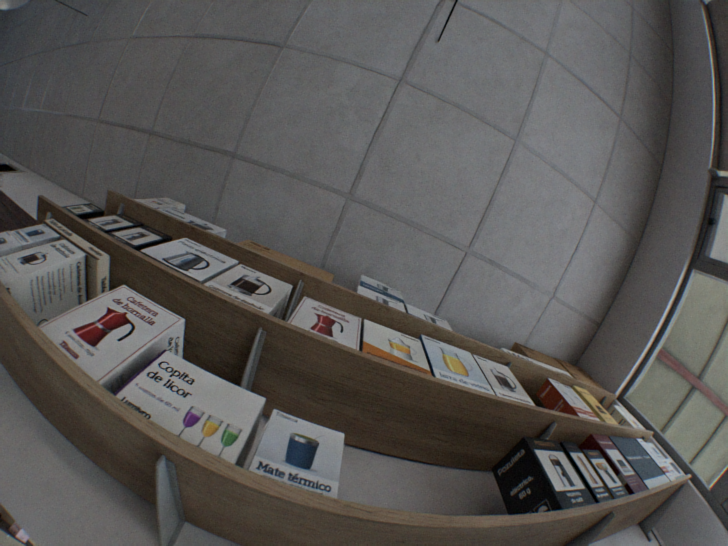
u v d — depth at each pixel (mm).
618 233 1093
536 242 1147
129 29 791
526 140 1002
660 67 672
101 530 168
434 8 817
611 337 1153
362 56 928
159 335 341
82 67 834
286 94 993
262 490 199
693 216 695
